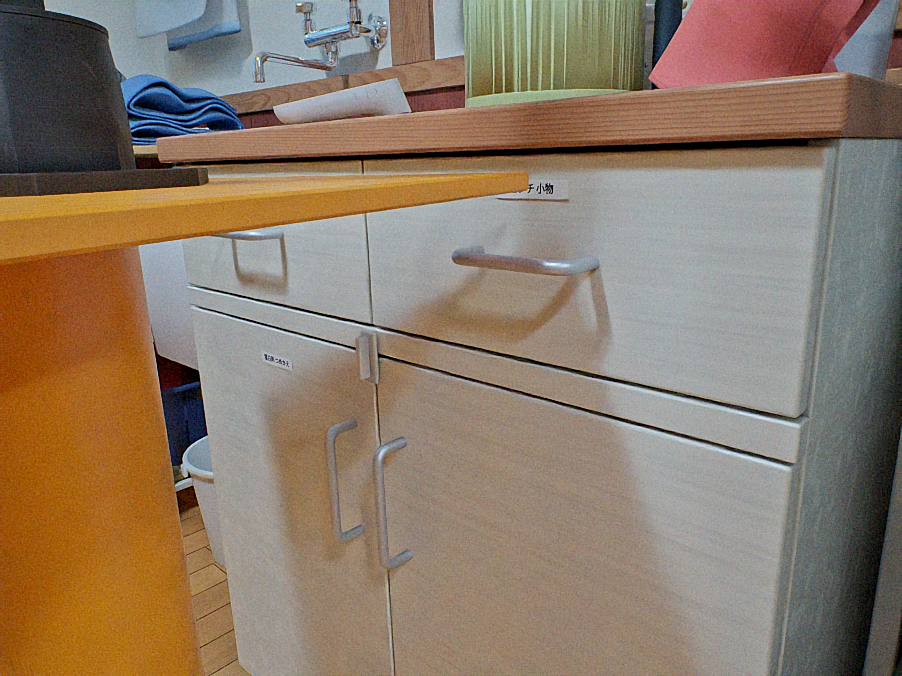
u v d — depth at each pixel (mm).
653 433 445
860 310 439
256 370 796
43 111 314
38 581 357
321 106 660
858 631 644
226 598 1310
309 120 664
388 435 645
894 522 565
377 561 704
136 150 1401
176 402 1609
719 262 390
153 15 1728
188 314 1192
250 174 715
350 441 691
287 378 751
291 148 636
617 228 431
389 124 538
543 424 508
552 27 585
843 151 354
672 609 463
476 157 499
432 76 1236
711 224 389
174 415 1615
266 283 739
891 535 568
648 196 412
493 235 503
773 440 390
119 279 363
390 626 717
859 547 575
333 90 1436
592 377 471
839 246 378
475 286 526
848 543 536
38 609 361
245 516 902
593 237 444
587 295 457
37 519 349
